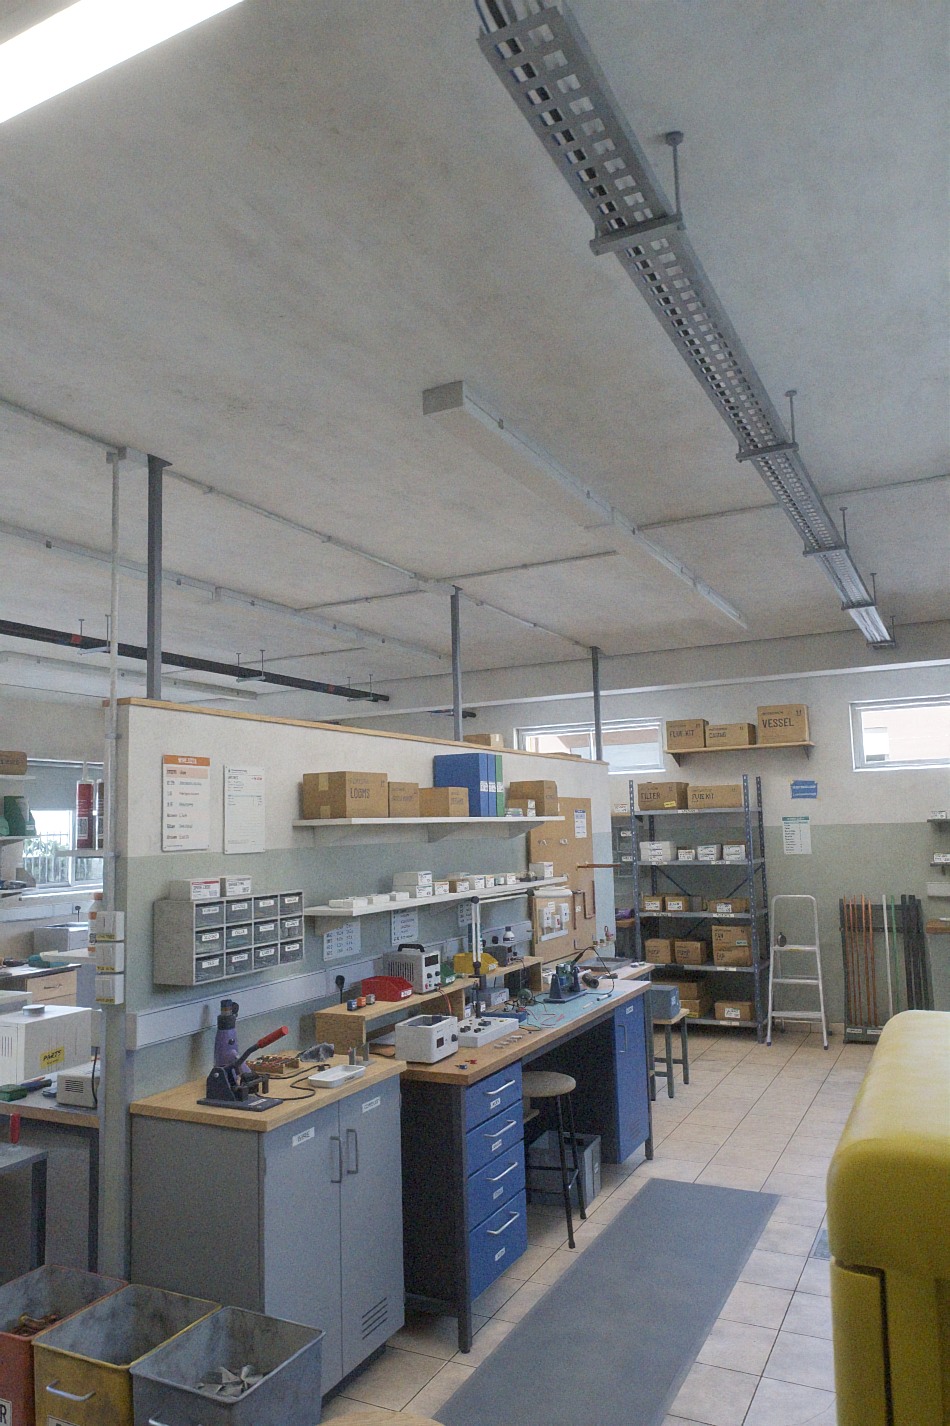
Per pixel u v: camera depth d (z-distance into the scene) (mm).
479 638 6339
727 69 1597
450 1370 3058
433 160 1794
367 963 3931
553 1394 2907
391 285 2201
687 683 6868
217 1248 2682
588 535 4149
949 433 3151
